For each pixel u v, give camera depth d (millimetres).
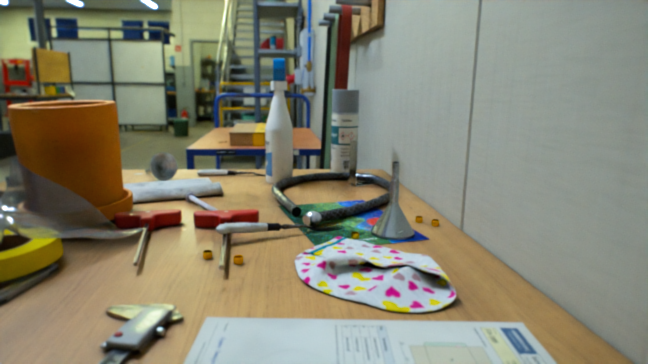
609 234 402
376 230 669
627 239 382
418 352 379
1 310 440
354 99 1072
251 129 2226
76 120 661
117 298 468
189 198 846
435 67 832
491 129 619
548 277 493
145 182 988
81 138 671
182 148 7796
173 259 574
